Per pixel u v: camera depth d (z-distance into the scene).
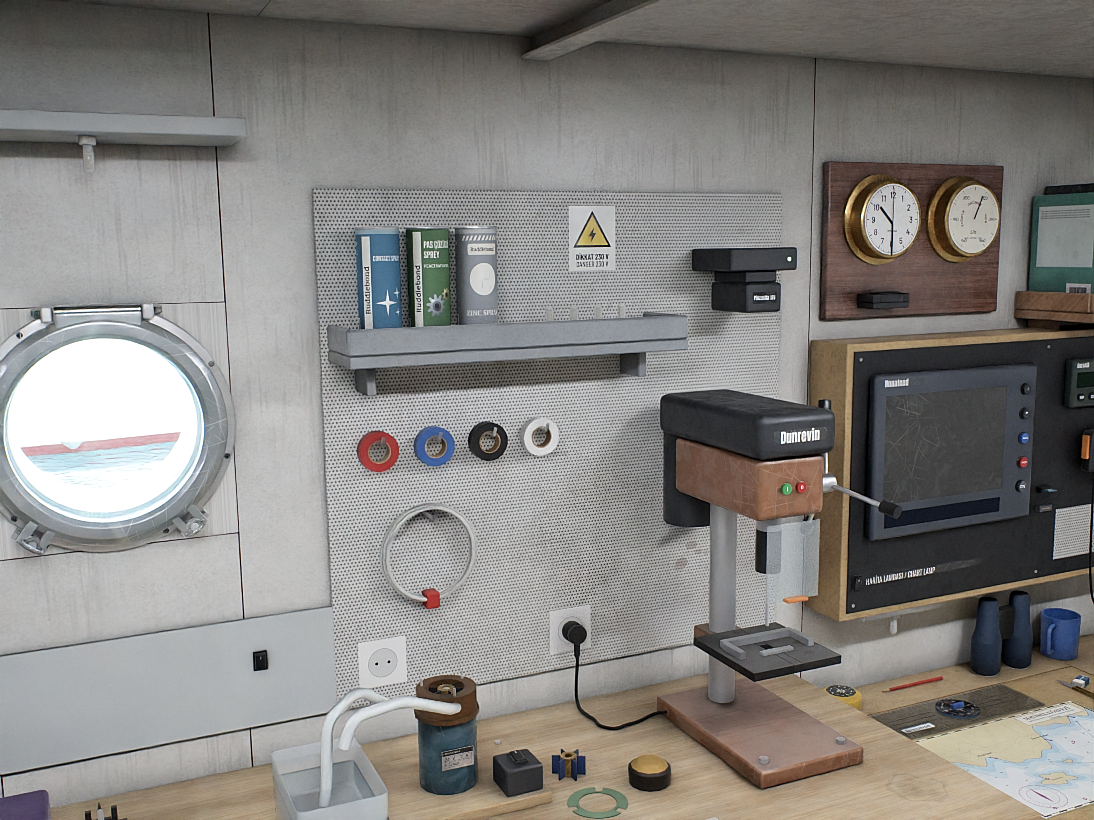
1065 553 2.311
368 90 1.674
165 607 1.651
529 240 1.809
